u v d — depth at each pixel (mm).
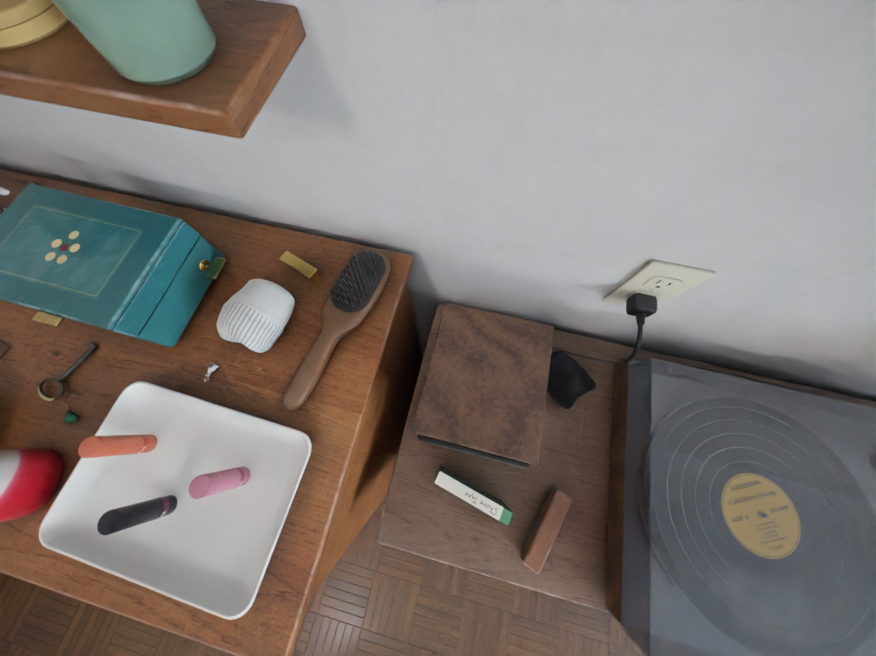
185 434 355
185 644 956
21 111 376
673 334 504
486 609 978
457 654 941
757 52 169
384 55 217
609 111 215
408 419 514
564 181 279
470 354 337
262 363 387
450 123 253
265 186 398
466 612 976
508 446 305
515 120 238
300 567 314
